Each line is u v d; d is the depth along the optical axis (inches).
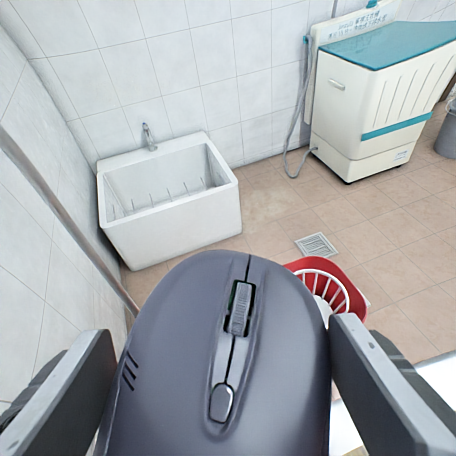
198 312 3.37
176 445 2.61
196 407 2.74
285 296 3.65
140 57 49.52
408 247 49.70
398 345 38.99
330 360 3.36
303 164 70.04
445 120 62.87
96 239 46.14
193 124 60.97
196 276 3.71
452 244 49.13
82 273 35.65
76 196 43.66
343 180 64.09
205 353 3.03
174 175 61.14
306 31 56.43
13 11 42.26
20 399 2.76
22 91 37.70
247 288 3.55
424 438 2.09
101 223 44.99
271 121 67.24
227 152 68.58
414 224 53.05
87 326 31.81
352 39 56.75
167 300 3.48
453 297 42.84
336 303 40.59
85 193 48.96
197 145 58.44
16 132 31.41
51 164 37.94
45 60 45.65
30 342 21.63
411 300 43.10
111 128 55.67
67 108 50.76
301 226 56.07
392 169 64.71
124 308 48.16
